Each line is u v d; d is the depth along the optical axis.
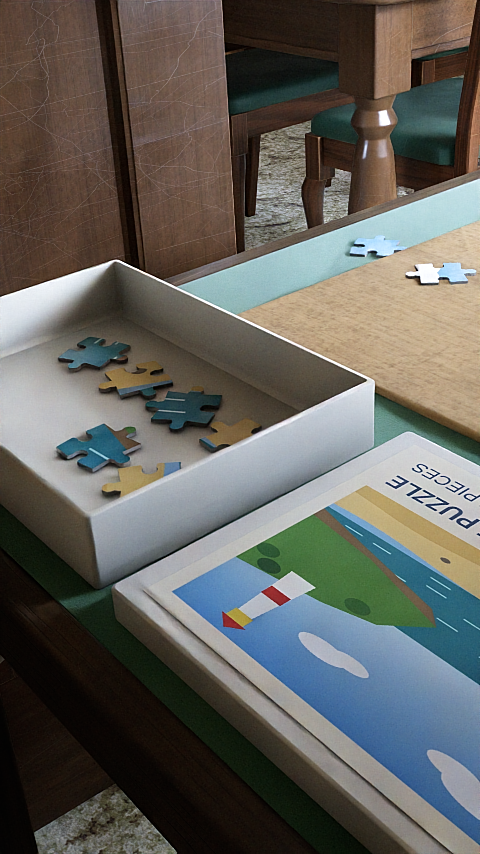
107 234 0.938
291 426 0.499
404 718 0.361
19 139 0.851
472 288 0.708
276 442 0.497
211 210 0.983
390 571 0.431
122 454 0.545
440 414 0.564
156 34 0.876
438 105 2.032
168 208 0.952
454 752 0.346
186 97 0.918
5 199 0.864
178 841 0.382
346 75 1.741
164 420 0.575
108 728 0.398
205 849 0.362
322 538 0.453
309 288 0.723
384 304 0.693
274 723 0.362
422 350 0.631
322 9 1.736
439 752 0.347
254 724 0.369
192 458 0.544
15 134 0.847
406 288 0.714
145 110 0.897
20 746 1.104
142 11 0.860
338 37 1.730
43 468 0.544
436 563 0.433
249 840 0.342
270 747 0.366
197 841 0.365
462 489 0.479
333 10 1.717
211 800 0.357
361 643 0.394
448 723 0.358
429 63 2.624
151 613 0.417
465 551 0.439
